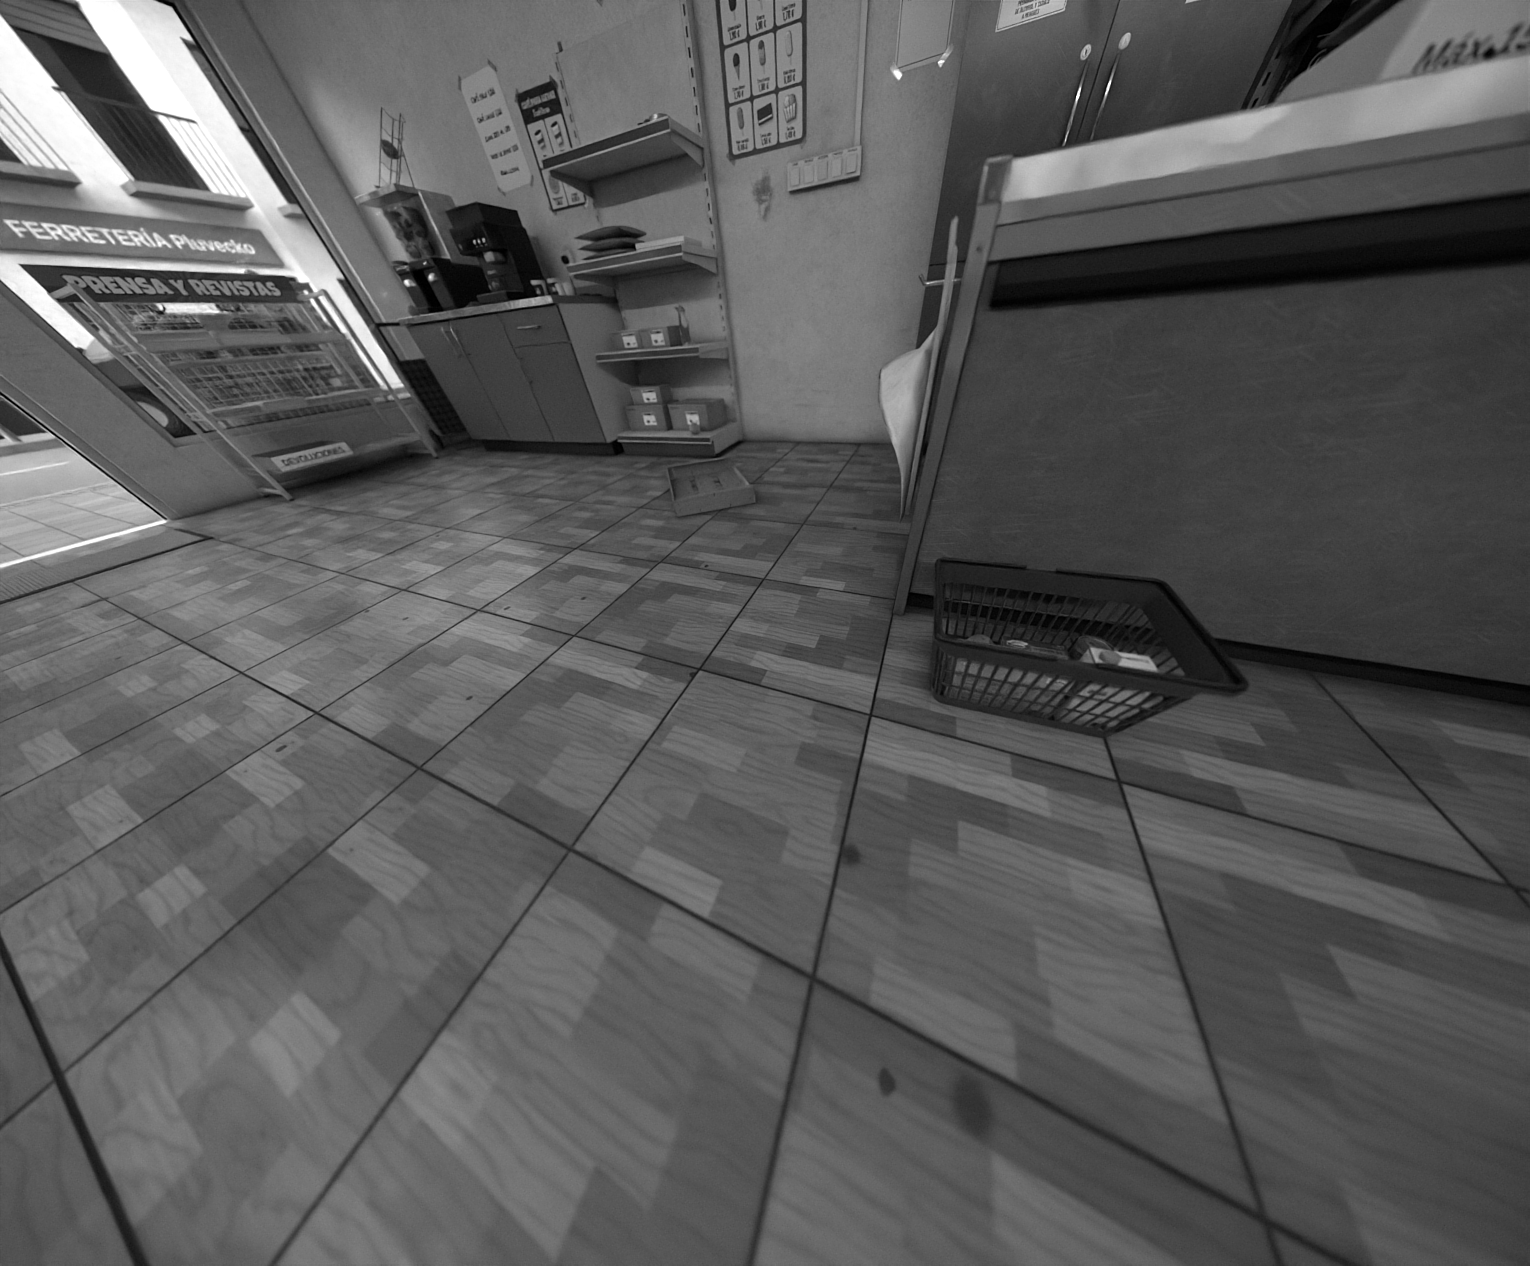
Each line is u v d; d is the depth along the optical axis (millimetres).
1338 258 424
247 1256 350
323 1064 443
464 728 823
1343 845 535
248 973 516
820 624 1011
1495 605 576
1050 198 477
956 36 1356
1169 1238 324
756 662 916
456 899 567
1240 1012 421
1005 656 589
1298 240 426
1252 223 437
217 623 1254
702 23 1548
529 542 1580
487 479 2402
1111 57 1135
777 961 486
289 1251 351
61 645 1219
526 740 786
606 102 1767
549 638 1053
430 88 2029
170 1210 373
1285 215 426
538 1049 439
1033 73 1199
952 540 830
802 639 969
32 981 527
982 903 515
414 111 2125
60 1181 392
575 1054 434
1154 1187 343
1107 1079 392
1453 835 535
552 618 1128
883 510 1562
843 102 1547
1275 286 463
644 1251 338
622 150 1693
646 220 2009
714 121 1718
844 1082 404
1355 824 555
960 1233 333
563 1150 383
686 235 1987
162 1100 430
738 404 2520
